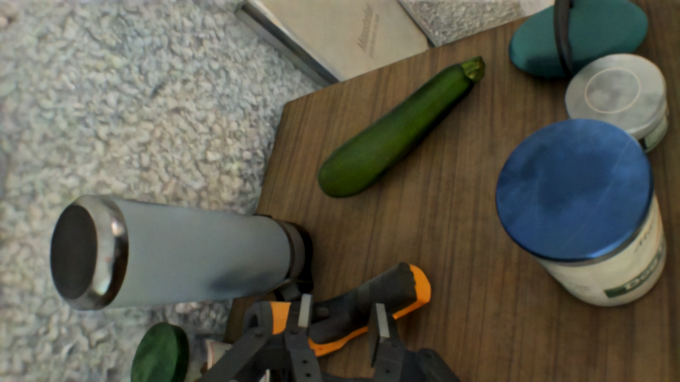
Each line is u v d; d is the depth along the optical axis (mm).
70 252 280
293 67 694
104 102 457
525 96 385
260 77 636
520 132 373
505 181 234
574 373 265
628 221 184
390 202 435
